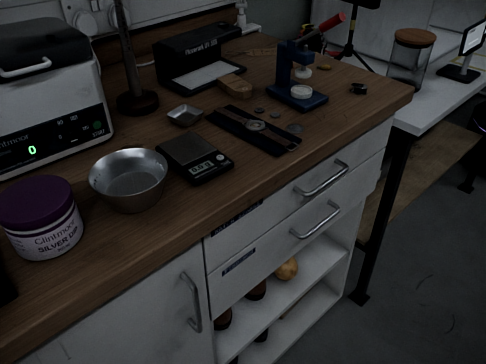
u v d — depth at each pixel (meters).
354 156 0.867
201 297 0.694
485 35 1.154
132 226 0.549
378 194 1.506
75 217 0.511
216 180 0.625
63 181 0.512
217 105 0.816
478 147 2.011
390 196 1.153
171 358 0.719
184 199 0.591
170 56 0.814
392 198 1.163
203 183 0.620
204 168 0.623
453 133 1.830
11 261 0.504
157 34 1.028
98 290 0.479
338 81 0.896
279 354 1.207
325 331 1.389
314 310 1.321
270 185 0.641
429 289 1.519
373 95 0.841
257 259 0.775
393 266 1.605
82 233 0.533
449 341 1.359
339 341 1.361
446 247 1.680
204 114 0.788
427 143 1.769
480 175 2.054
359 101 0.822
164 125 0.756
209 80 0.883
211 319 0.759
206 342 0.786
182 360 0.752
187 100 0.834
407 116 1.006
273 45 1.072
